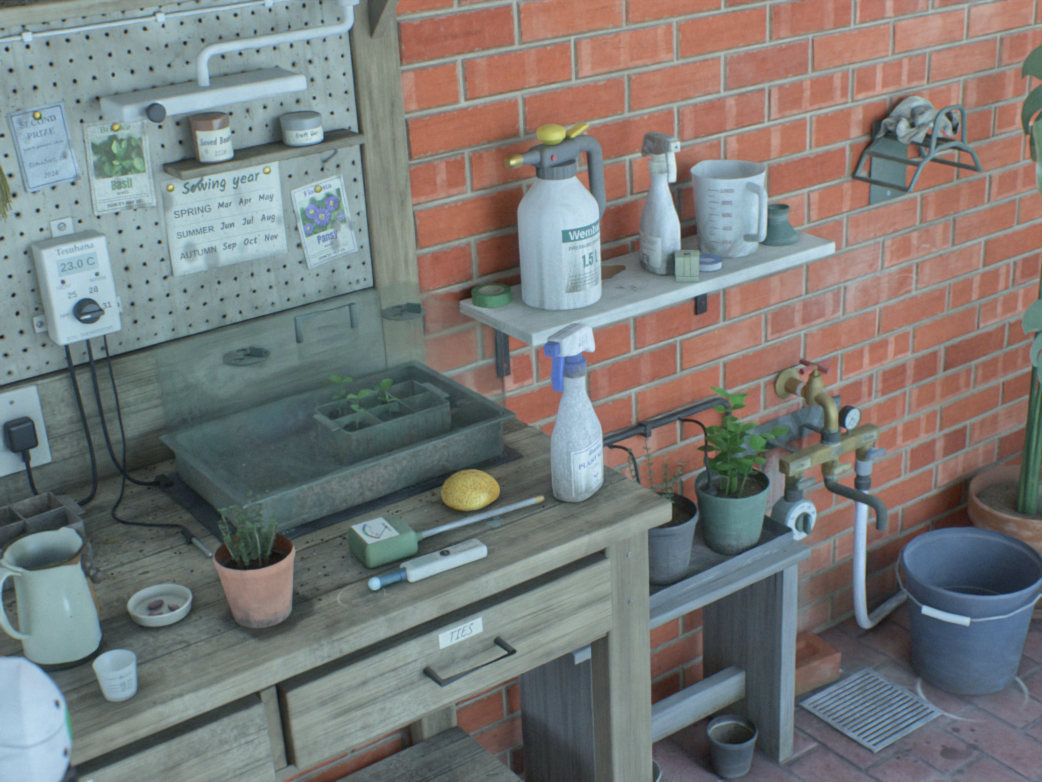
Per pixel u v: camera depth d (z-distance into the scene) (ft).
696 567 8.344
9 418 6.130
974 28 9.254
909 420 10.116
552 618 5.895
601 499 6.086
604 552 6.036
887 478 10.177
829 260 9.122
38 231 6.026
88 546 5.115
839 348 9.442
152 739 5.009
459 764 7.902
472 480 6.036
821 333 9.292
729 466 8.297
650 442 8.690
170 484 6.355
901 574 10.634
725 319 8.741
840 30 8.577
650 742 6.565
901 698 9.512
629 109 7.825
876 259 9.384
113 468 6.515
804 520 8.952
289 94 6.497
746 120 8.341
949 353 10.152
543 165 7.066
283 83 6.122
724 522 8.320
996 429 10.777
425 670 5.565
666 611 7.952
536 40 7.332
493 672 5.794
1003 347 10.510
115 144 6.100
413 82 6.992
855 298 9.383
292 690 5.242
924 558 9.871
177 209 6.351
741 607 8.855
